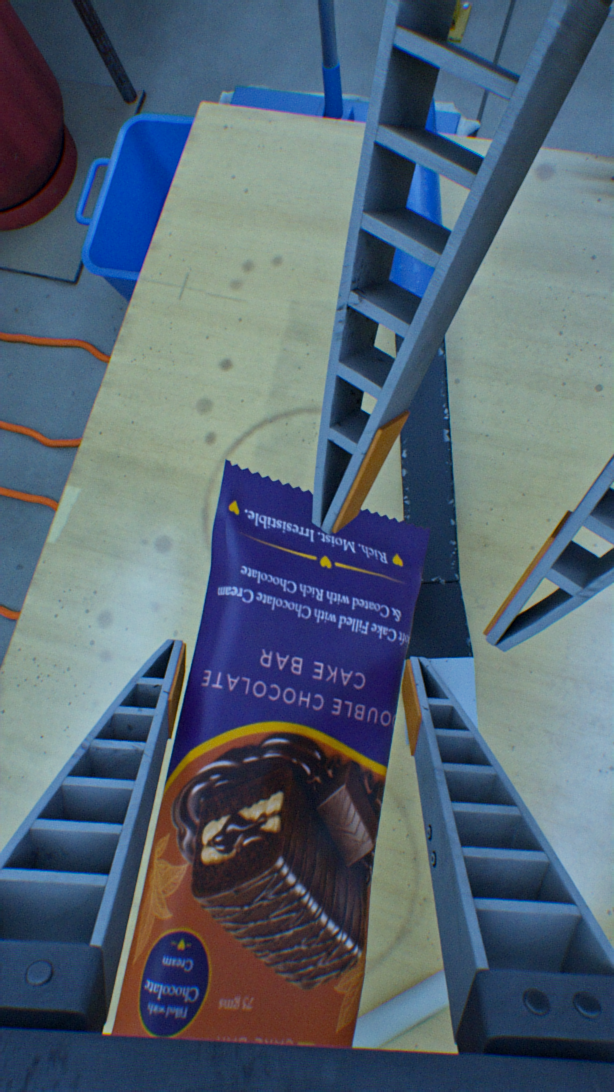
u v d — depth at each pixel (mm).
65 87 1429
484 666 331
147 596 364
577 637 327
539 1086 122
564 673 325
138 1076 118
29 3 1500
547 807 315
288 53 1373
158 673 230
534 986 143
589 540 334
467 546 342
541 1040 135
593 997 141
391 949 315
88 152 1390
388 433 161
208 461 372
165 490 373
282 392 372
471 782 196
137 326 394
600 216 363
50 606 371
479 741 205
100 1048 121
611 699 319
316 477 168
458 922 160
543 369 353
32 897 157
